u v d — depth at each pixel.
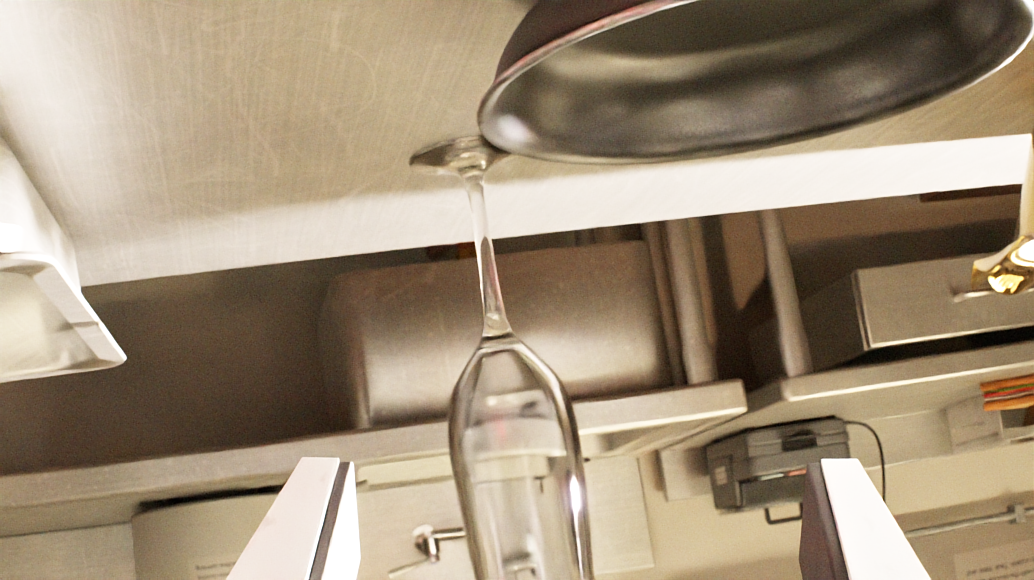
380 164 0.743
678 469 3.132
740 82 0.649
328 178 0.753
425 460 2.904
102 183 0.696
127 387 3.002
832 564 0.195
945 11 0.590
